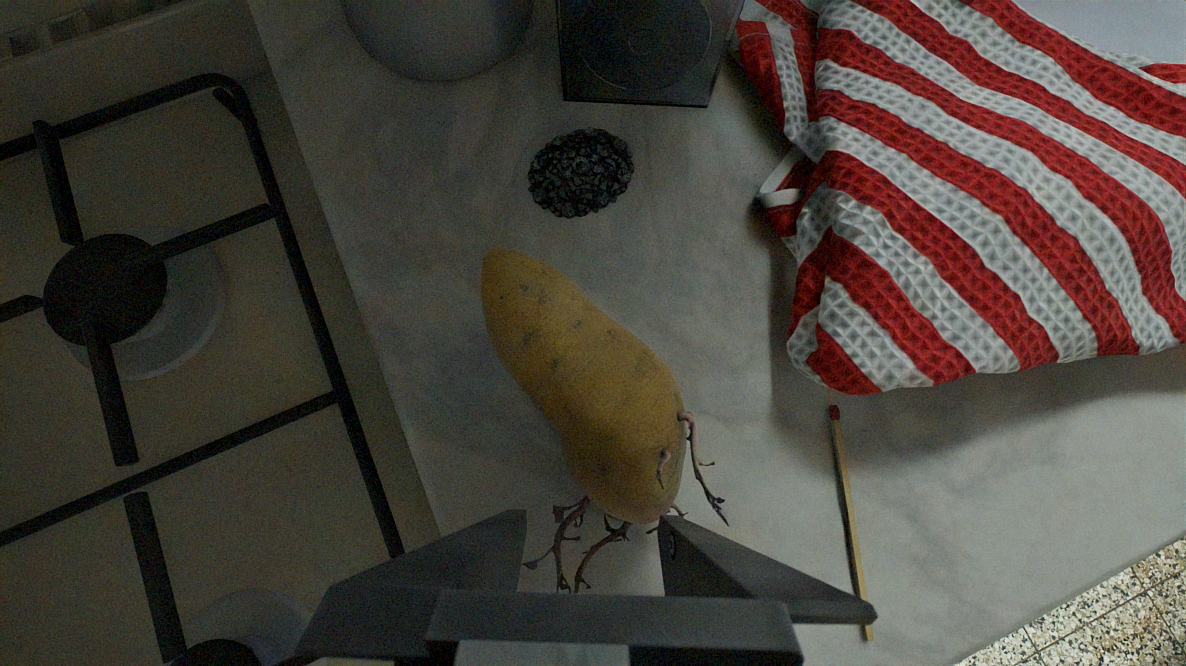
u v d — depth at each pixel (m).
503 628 0.062
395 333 0.213
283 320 0.303
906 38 0.218
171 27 0.288
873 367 0.181
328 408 0.292
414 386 0.208
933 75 0.211
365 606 0.068
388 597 0.070
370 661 0.264
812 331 0.199
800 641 0.190
